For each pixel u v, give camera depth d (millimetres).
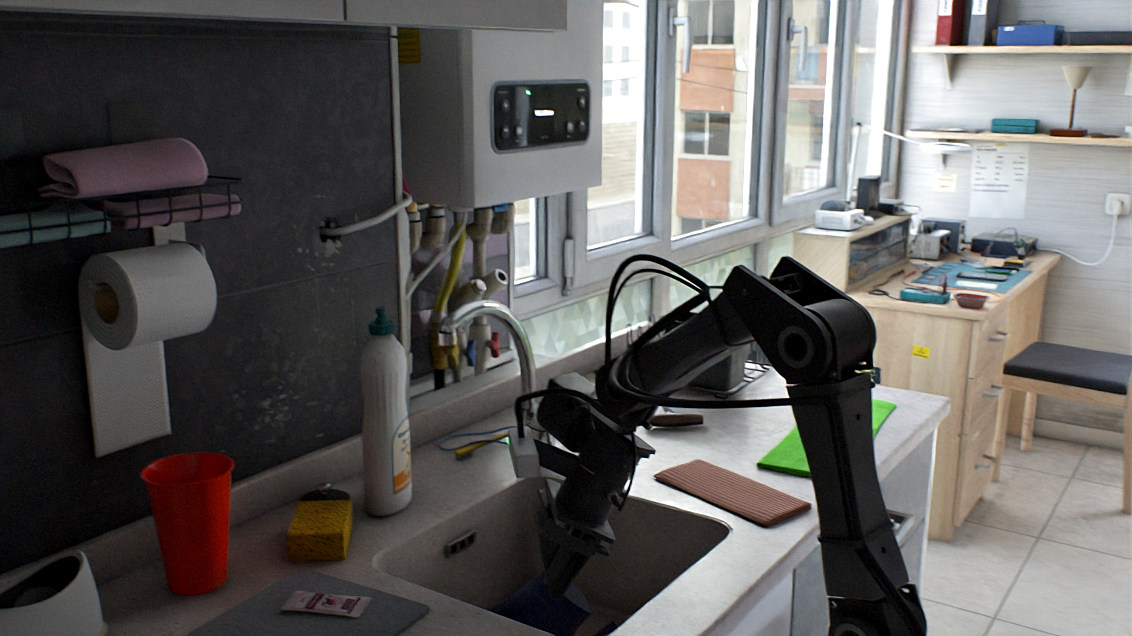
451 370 2055
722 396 1810
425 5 1014
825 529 931
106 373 1135
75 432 1122
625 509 1398
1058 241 4063
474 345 1977
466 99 1559
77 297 1103
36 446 1088
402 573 1262
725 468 1489
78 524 1140
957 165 4218
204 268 1110
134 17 820
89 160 1025
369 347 1295
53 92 1051
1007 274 3608
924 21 4181
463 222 1715
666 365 1041
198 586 1125
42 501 1102
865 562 897
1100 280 4006
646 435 1619
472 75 1552
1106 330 4028
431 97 1591
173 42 1155
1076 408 4145
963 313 3112
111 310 1090
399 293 1513
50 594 1008
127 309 1047
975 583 3030
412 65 1600
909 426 1663
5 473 1064
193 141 1194
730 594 1136
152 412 1190
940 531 3293
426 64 1584
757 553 1231
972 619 2834
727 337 977
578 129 1799
